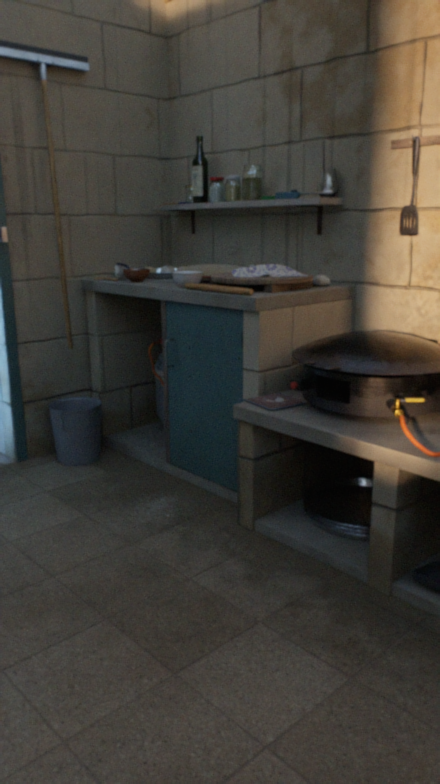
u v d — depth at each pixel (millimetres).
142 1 2930
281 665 1553
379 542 1827
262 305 2174
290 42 2531
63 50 2717
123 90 2947
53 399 2994
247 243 2902
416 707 1415
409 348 1941
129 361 3134
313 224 2607
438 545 2000
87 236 2959
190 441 2594
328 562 2003
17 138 2651
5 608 1795
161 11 3008
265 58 2637
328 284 2504
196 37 2908
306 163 2578
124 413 3171
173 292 2465
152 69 3032
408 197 2274
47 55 2637
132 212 3102
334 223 2530
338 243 2533
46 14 2639
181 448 2649
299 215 2652
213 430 2472
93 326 2987
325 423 1947
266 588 1883
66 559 2057
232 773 1248
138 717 1393
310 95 2505
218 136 2917
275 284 2271
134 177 3074
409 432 1683
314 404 2035
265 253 2832
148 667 1550
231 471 2436
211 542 2160
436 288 2257
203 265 2748
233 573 1966
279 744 1317
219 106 2879
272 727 1362
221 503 2462
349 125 2400
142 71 2997
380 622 1718
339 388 2228
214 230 3049
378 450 1748
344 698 1443
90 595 1855
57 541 2176
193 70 2961
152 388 3265
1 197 2638
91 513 2389
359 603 1805
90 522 2314
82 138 2852
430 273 2264
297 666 1549
